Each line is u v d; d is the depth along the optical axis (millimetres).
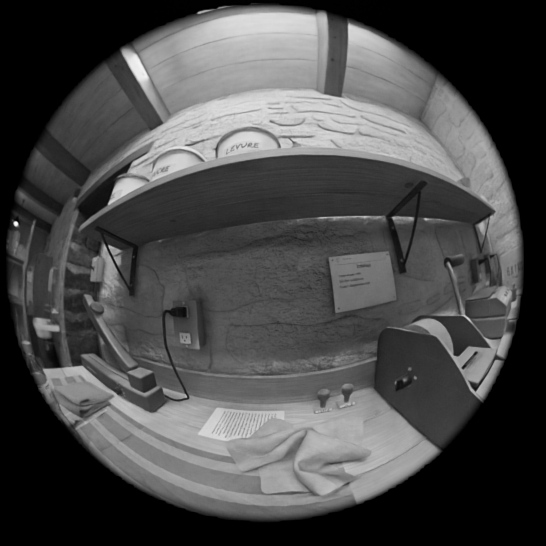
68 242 731
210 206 350
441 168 465
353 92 689
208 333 416
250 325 411
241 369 385
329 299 403
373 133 542
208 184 275
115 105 430
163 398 266
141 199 268
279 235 460
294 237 449
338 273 402
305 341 382
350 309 377
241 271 441
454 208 285
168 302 451
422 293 364
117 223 324
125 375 272
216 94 780
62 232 805
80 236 900
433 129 516
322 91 679
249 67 554
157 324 438
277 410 290
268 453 117
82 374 188
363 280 390
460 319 122
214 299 431
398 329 229
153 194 265
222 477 69
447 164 471
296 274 426
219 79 634
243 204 358
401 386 154
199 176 250
